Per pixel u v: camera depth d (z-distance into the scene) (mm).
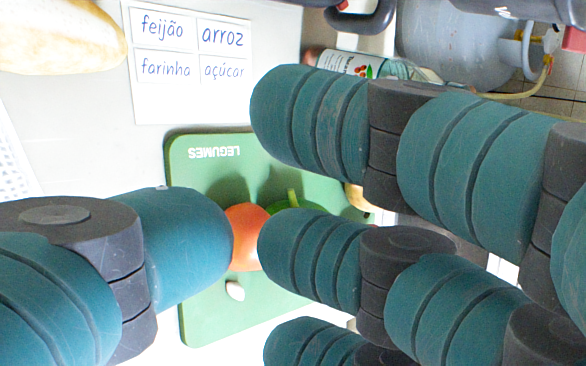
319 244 140
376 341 141
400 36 1720
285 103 124
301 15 552
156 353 539
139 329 126
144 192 137
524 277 96
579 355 98
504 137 94
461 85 513
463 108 103
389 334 133
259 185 569
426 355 122
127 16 410
